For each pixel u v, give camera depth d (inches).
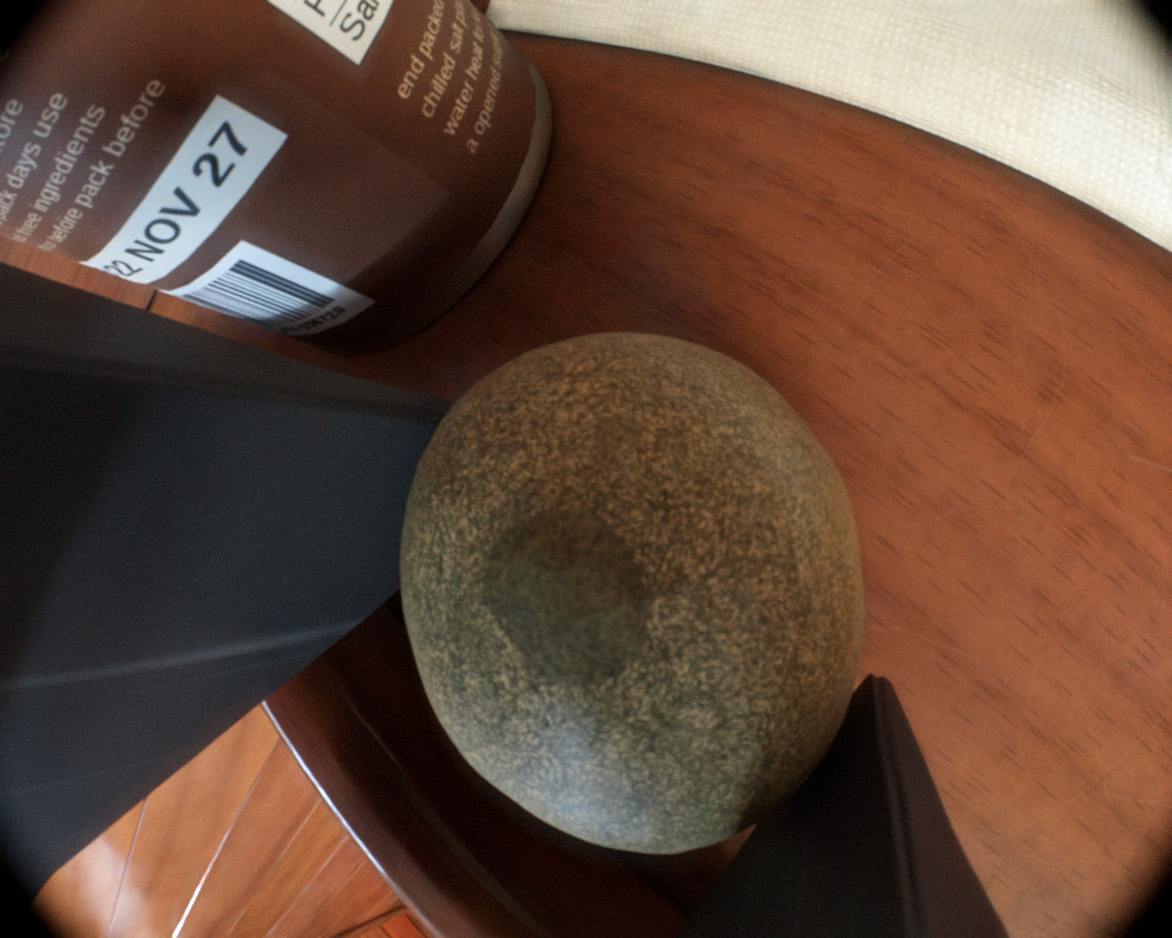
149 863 11.77
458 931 2.29
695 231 3.75
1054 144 2.53
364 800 2.63
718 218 3.70
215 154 2.48
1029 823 2.32
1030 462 2.71
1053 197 2.79
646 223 3.91
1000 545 2.72
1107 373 2.56
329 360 4.97
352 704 2.94
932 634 2.80
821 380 3.28
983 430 2.86
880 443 3.09
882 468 3.07
